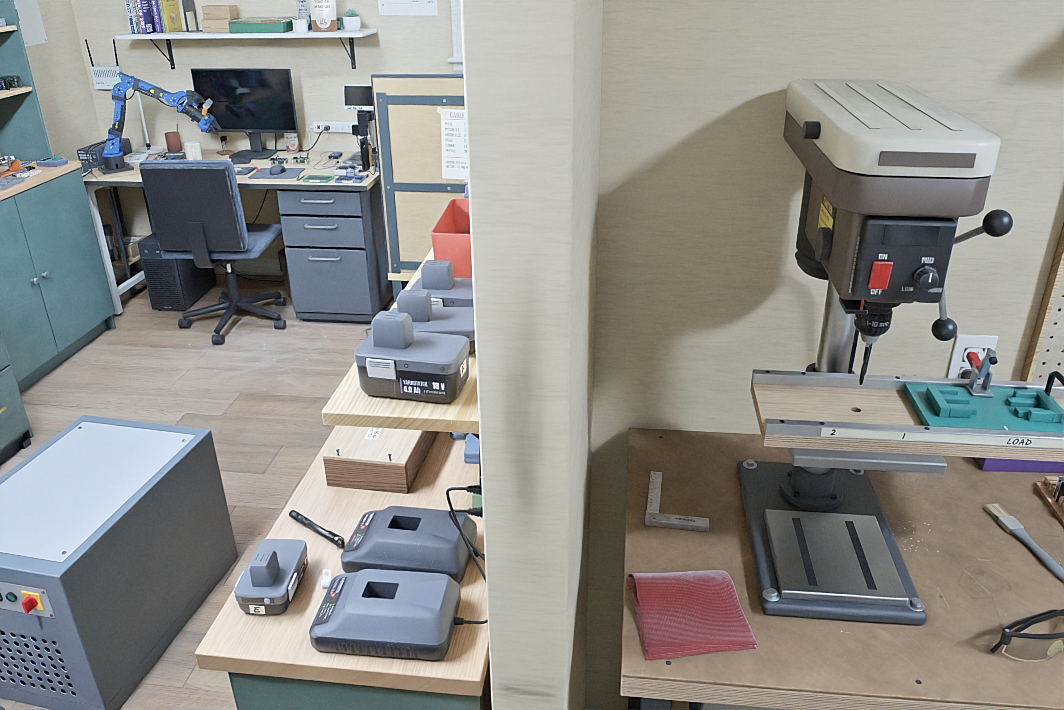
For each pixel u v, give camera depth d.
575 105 0.769
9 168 3.625
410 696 1.132
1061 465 1.420
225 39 4.262
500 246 0.808
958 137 0.881
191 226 3.712
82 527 1.992
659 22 1.276
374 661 1.122
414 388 0.985
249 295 4.545
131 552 2.081
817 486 1.307
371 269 4.061
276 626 1.181
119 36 4.068
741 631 1.103
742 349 1.500
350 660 1.124
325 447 1.602
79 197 3.813
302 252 4.001
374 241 4.089
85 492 2.121
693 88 1.313
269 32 3.991
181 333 4.109
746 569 1.220
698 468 1.456
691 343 1.507
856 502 1.326
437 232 1.353
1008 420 1.058
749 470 1.411
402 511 1.316
